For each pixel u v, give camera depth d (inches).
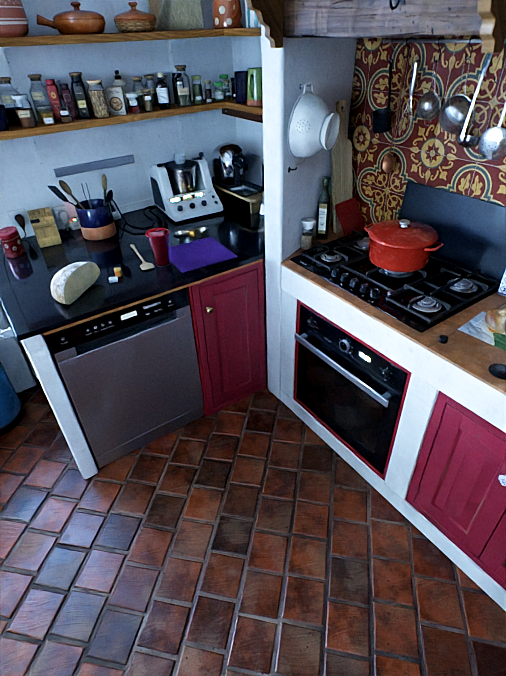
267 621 60.72
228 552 68.59
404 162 74.53
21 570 67.66
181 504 75.63
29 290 69.79
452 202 69.31
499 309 57.41
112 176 92.86
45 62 76.86
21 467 83.29
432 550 67.83
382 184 80.03
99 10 78.20
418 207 74.49
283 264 74.60
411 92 65.68
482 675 55.13
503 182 62.36
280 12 53.46
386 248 64.99
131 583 65.26
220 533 71.08
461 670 55.56
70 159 86.37
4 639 60.01
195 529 71.80
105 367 70.96
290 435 87.45
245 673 56.05
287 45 57.35
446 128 64.52
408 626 59.56
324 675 55.55
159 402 81.91
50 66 77.55
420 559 66.77
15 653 58.65
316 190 78.47
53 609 62.78
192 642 59.00
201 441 87.14
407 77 68.62
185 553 68.62
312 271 71.59
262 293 83.72
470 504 59.27
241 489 77.66
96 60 81.38
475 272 66.28
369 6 44.70
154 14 81.59
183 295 72.92
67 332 63.99
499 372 49.60
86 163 87.99
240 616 61.18
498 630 58.99
